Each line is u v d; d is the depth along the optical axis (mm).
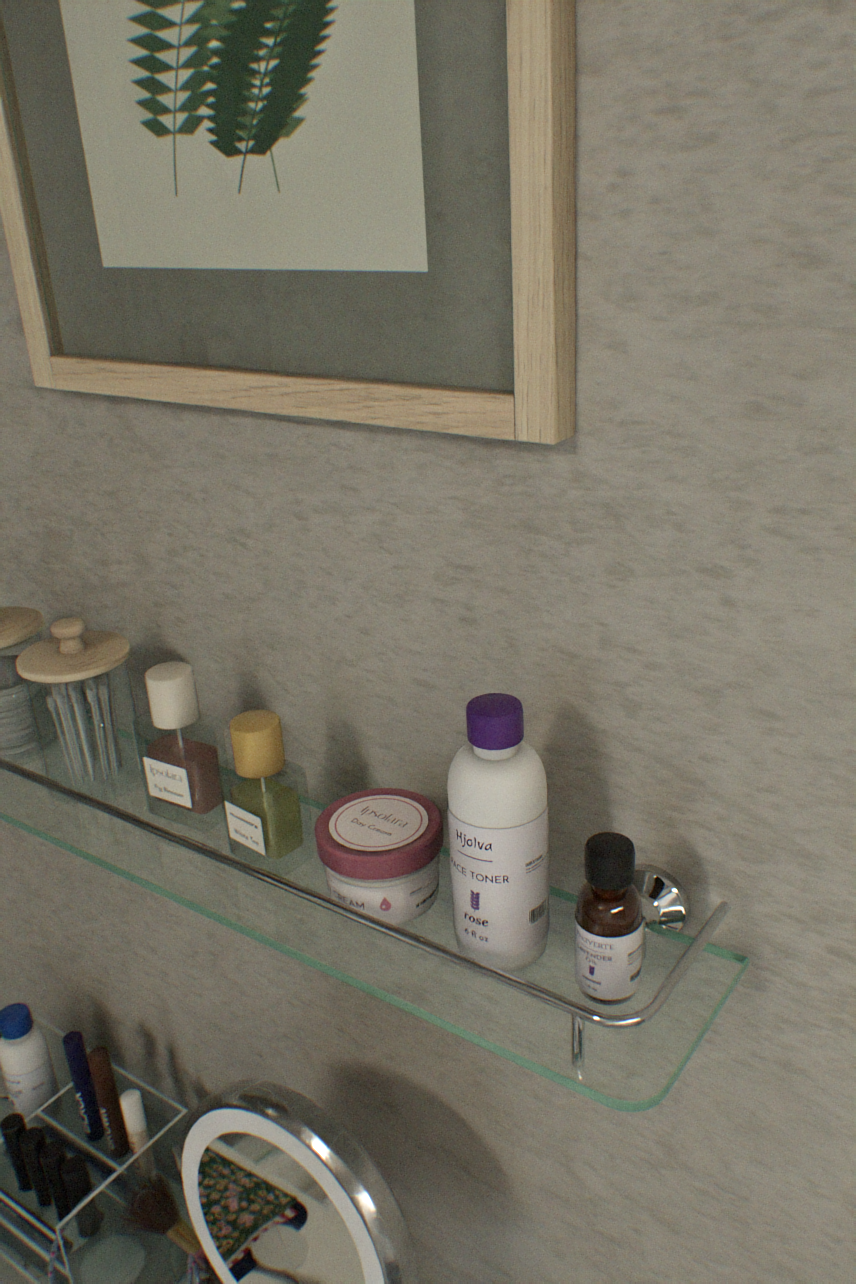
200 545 731
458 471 585
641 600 548
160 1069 1043
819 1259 638
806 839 542
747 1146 639
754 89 433
